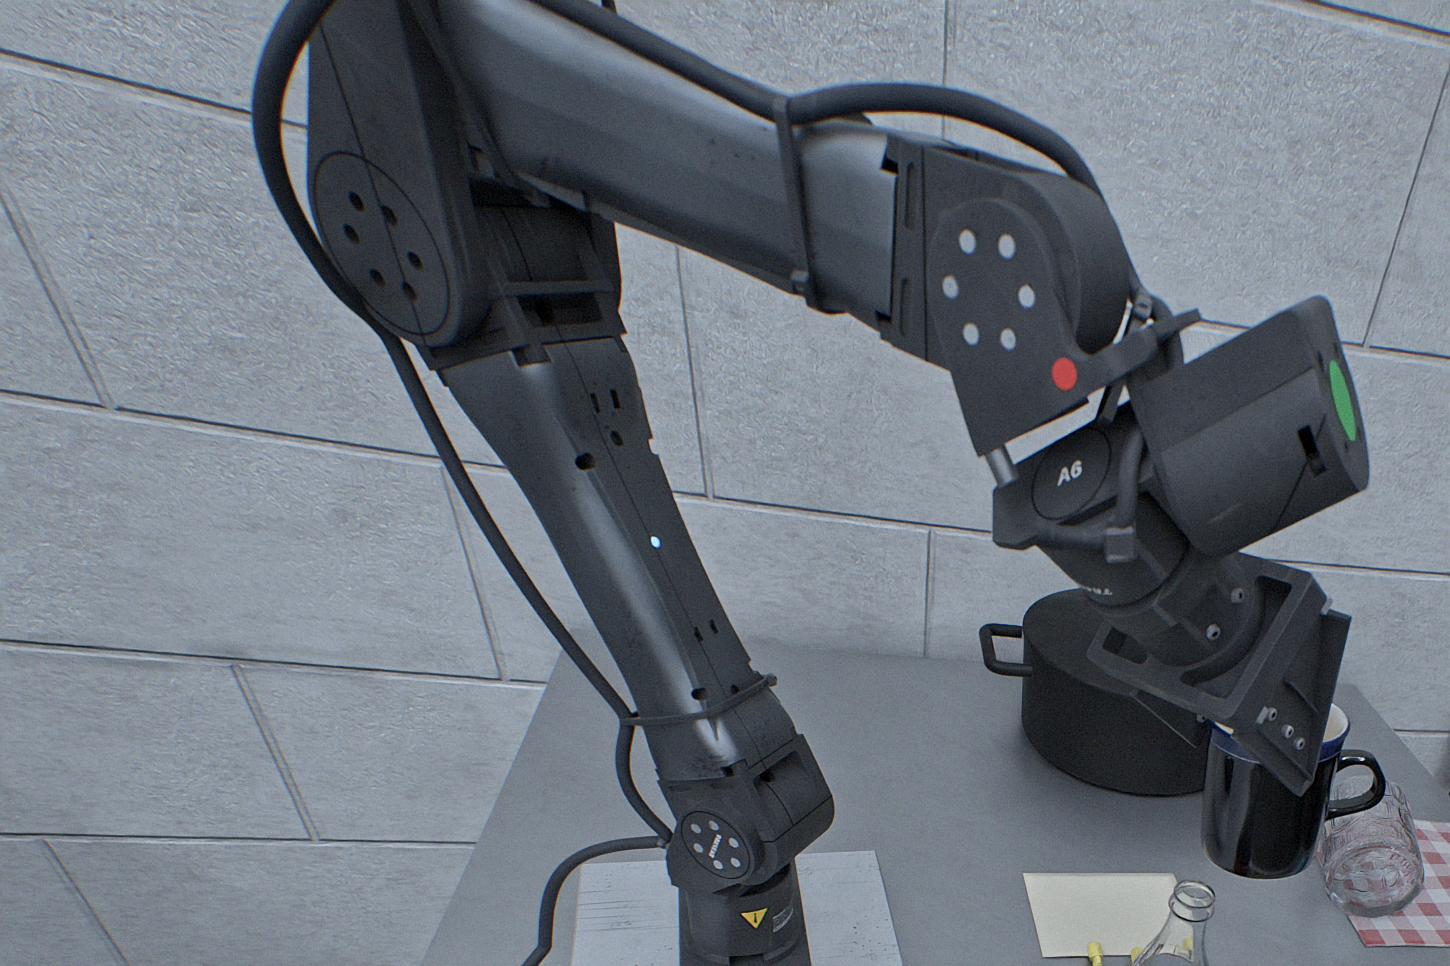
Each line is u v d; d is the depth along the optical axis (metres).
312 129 0.381
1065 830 0.827
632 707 0.854
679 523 0.487
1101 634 0.483
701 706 0.499
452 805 1.059
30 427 0.803
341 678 0.956
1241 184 0.851
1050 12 0.761
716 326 0.835
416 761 1.021
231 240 0.755
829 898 0.684
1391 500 1.059
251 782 1.005
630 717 0.520
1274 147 0.841
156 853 1.034
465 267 0.394
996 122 0.340
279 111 0.349
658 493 0.476
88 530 0.850
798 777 0.551
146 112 0.710
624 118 0.354
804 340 0.853
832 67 0.754
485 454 0.862
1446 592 1.148
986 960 0.683
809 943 0.645
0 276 0.749
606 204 0.379
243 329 0.786
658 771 0.532
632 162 0.361
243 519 0.862
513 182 0.381
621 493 0.458
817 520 0.945
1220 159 0.838
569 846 0.701
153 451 0.824
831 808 0.573
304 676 0.950
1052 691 0.854
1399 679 1.213
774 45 0.741
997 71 0.774
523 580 0.478
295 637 0.927
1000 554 1.002
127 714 0.944
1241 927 0.765
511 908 0.645
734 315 0.833
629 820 0.735
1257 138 0.835
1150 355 0.324
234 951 1.122
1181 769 0.874
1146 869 0.803
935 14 0.749
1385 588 1.126
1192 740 0.555
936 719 0.934
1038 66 0.777
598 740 0.807
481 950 0.614
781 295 0.830
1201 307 0.901
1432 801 0.978
